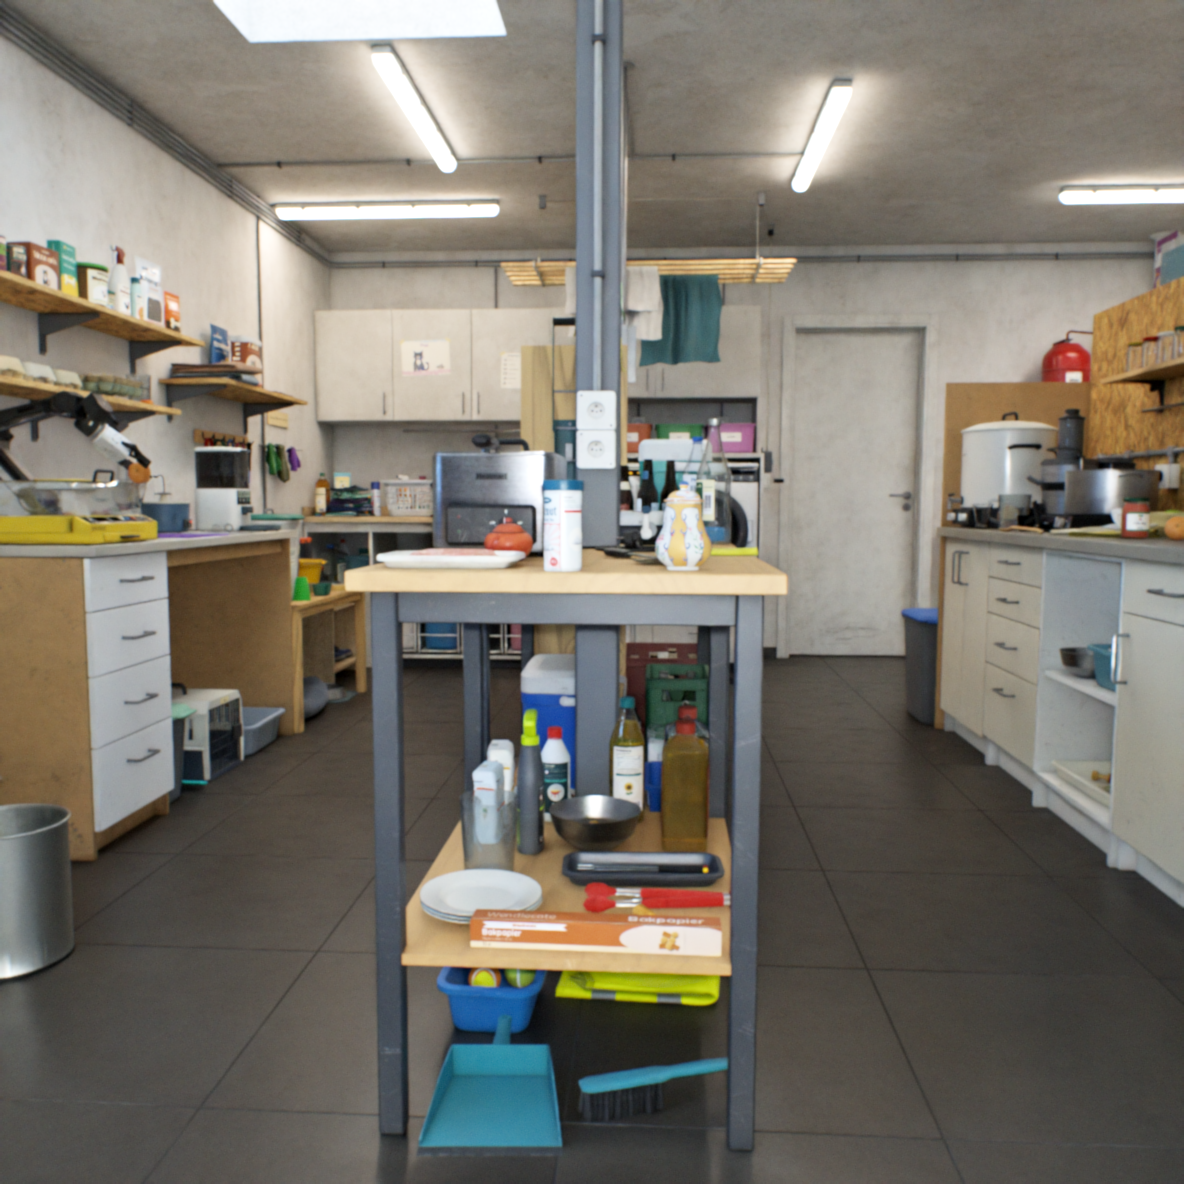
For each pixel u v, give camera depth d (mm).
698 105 4209
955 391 4483
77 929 2445
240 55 3749
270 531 4229
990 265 6448
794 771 3901
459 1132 1658
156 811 3339
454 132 4525
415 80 3967
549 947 1641
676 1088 1789
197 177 4788
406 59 3779
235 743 4003
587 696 2417
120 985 2164
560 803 2194
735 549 2007
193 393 4501
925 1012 2059
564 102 4182
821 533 6769
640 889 1843
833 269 6512
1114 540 2914
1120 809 2818
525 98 4141
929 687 4692
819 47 3669
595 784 2435
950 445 4505
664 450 3080
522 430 3479
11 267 3139
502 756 2267
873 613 6793
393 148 4732
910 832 3183
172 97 4141
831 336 6651
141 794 3131
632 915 1664
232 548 3885
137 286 3894
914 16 3434
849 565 6775
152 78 3956
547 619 1563
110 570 2941
